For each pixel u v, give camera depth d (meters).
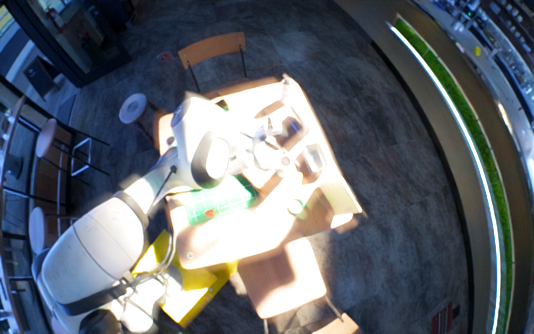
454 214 1.404
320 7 2.388
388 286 1.231
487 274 0.921
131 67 1.952
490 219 1.010
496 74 0.814
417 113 1.765
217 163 0.349
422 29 1.284
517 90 0.983
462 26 1.052
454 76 1.178
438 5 1.099
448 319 1.009
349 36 2.135
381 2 1.619
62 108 1.795
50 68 1.661
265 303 0.846
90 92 1.858
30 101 0.842
